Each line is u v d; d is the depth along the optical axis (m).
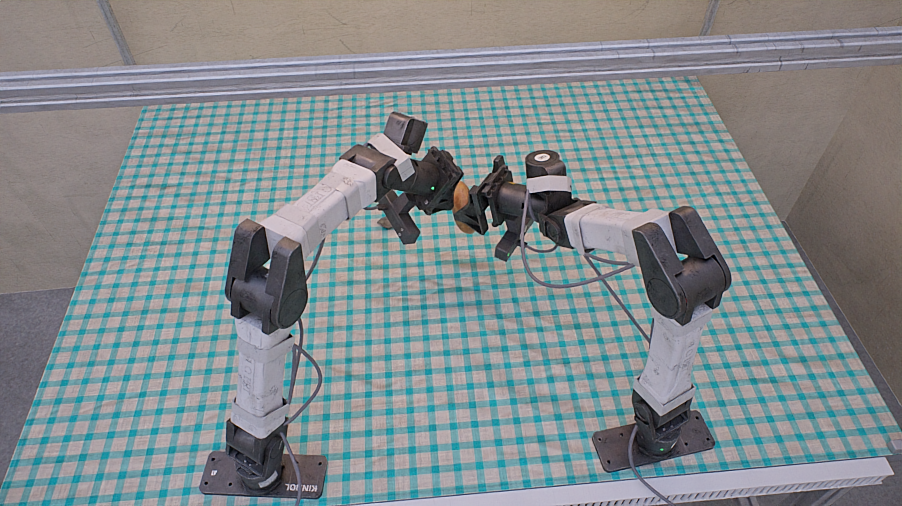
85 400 1.141
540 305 1.275
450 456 1.073
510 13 1.698
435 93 1.735
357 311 1.266
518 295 1.291
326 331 1.236
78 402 1.139
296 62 0.426
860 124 2.060
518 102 1.708
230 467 1.050
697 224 0.828
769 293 1.293
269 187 1.497
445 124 1.648
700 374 1.173
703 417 1.118
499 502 1.026
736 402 1.136
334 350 1.208
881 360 2.065
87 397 1.145
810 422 1.111
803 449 1.079
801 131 2.159
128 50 1.592
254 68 0.426
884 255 2.010
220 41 1.659
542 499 1.029
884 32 0.449
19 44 1.600
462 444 1.086
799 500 1.345
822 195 2.278
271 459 0.958
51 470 1.058
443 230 1.407
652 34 1.800
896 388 2.012
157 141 1.606
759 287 1.303
